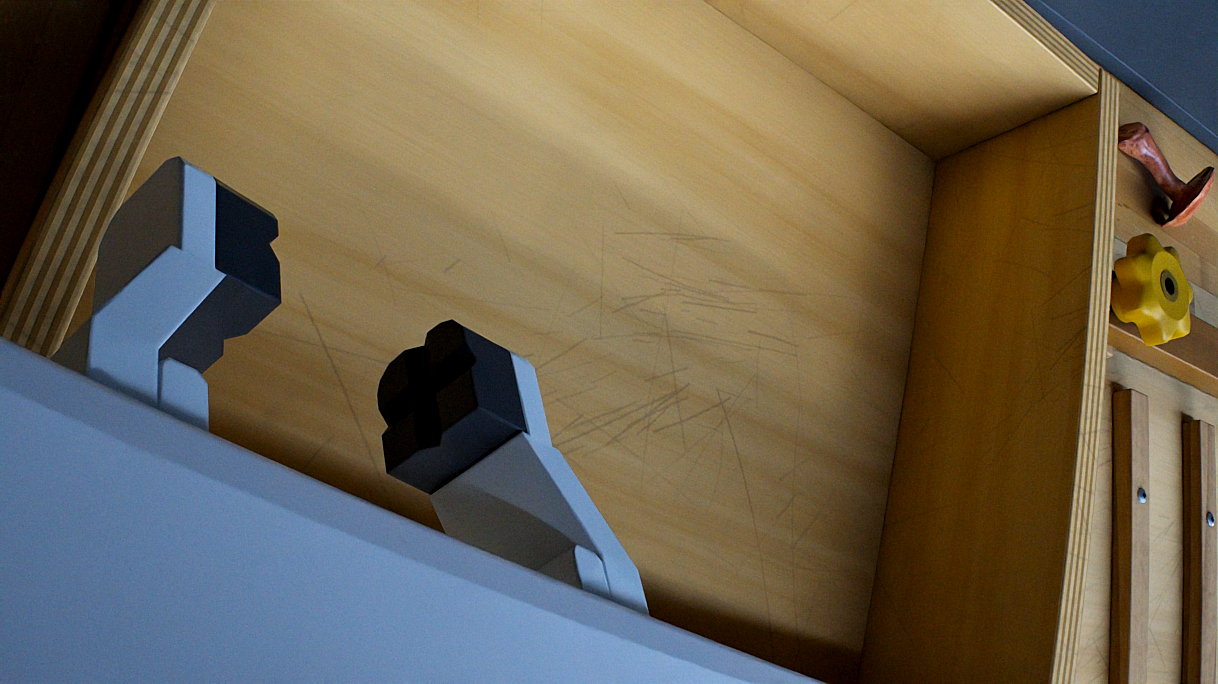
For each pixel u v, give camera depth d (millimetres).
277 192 317
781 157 426
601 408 360
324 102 330
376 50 343
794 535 390
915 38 414
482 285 346
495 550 168
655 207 388
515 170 361
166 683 85
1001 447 385
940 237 455
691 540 367
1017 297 408
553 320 357
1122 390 506
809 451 402
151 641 86
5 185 292
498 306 348
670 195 393
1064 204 407
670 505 366
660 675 139
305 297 315
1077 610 344
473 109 358
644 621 145
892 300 442
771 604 379
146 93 223
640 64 399
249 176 313
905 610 389
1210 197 641
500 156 359
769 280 409
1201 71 587
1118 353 520
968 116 445
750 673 158
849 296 429
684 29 414
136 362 112
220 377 297
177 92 306
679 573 362
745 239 407
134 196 144
